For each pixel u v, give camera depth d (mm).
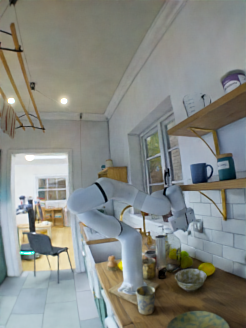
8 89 1843
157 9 1026
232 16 578
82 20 1096
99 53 1518
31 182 6301
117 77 1957
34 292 1702
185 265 816
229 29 620
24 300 1485
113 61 1659
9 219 2219
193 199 986
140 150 2143
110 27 1203
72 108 2654
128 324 439
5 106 1141
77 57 1537
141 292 555
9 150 2411
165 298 575
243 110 558
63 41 1293
